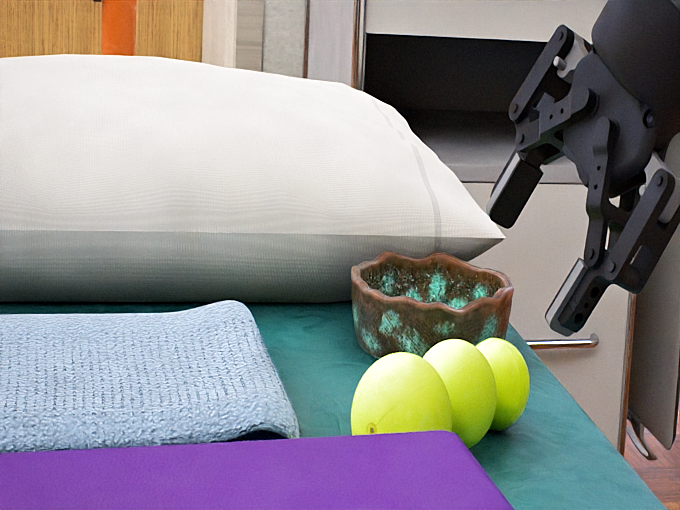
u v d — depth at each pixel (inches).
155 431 32.24
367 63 84.64
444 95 86.43
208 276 42.92
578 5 71.82
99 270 41.92
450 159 72.28
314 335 41.95
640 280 30.81
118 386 34.29
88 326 37.87
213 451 26.53
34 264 41.28
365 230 43.63
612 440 76.69
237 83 48.97
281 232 42.96
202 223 42.31
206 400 33.49
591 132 31.99
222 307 39.54
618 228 31.60
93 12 115.45
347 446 27.33
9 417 31.68
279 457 26.55
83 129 43.12
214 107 45.70
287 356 40.01
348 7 71.33
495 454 34.67
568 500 32.49
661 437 80.18
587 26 72.16
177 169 42.51
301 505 24.68
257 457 26.46
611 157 31.17
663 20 30.02
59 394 33.42
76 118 43.52
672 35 30.01
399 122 54.03
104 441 31.69
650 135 30.71
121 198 41.78
